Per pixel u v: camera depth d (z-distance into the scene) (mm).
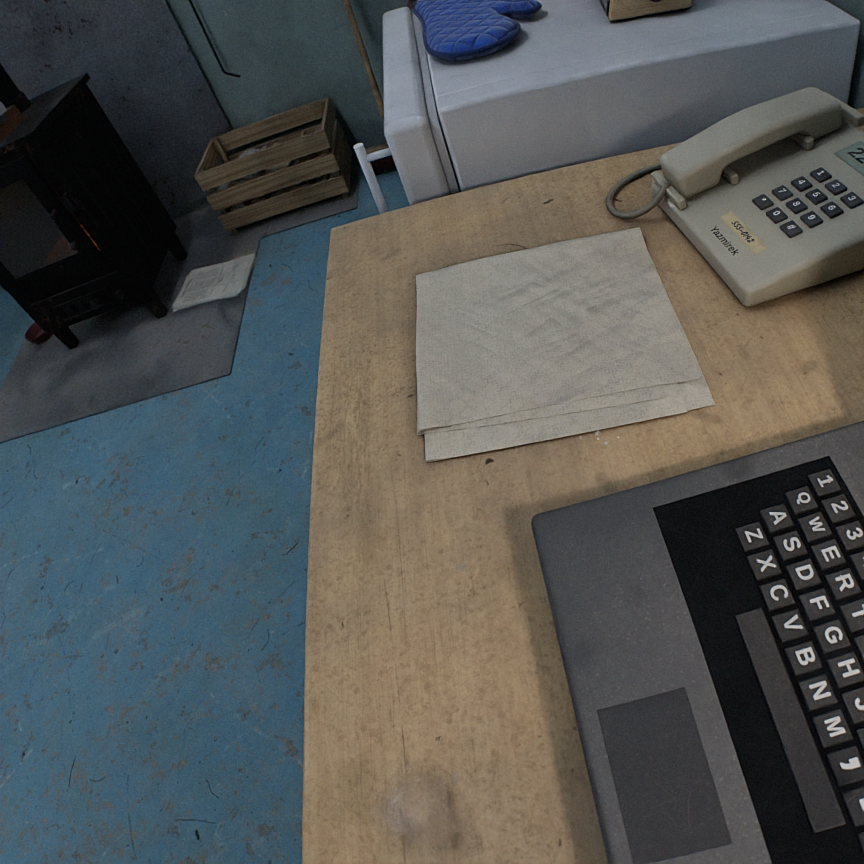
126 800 1098
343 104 2273
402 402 516
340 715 370
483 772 329
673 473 413
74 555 1535
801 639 303
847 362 425
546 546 380
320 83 2198
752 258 475
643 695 311
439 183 714
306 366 1730
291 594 1304
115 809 1091
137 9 1879
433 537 433
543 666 359
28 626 1429
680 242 549
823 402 412
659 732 297
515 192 662
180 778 1104
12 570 1564
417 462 475
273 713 1148
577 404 464
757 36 590
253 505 1479
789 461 368
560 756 324
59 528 1612
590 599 352
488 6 757
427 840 313
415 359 542
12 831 1105
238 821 1030
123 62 2012
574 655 335
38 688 1309
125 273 1911
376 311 596
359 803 334
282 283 2016
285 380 1718
